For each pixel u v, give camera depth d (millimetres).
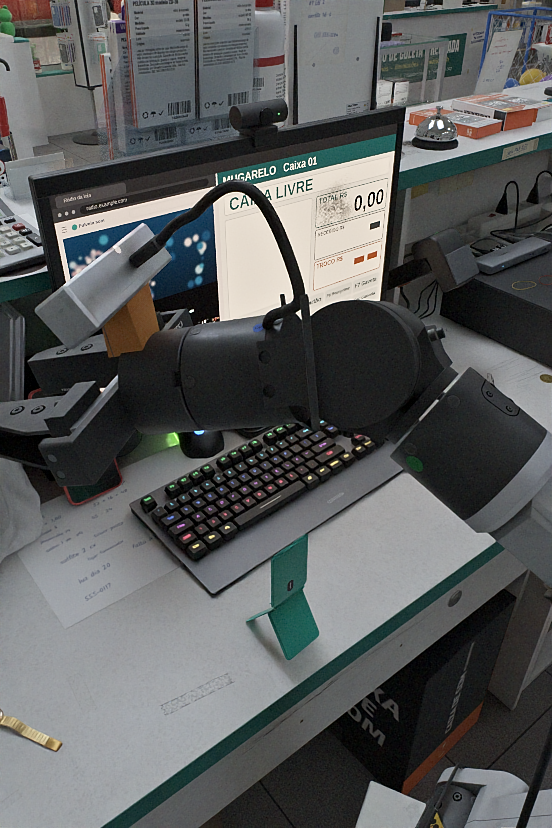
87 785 614
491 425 297
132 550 845
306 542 678
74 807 599
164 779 618
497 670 1489
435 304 1367
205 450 986
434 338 305
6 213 890
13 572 817
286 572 676
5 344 862
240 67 1022
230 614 766
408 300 1396
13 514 851
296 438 980
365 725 1326
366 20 1185
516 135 1313
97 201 739
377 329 294
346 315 298
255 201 284
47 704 678
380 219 1033
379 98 3119
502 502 295
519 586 1287
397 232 1247
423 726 1208
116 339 352
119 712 671
